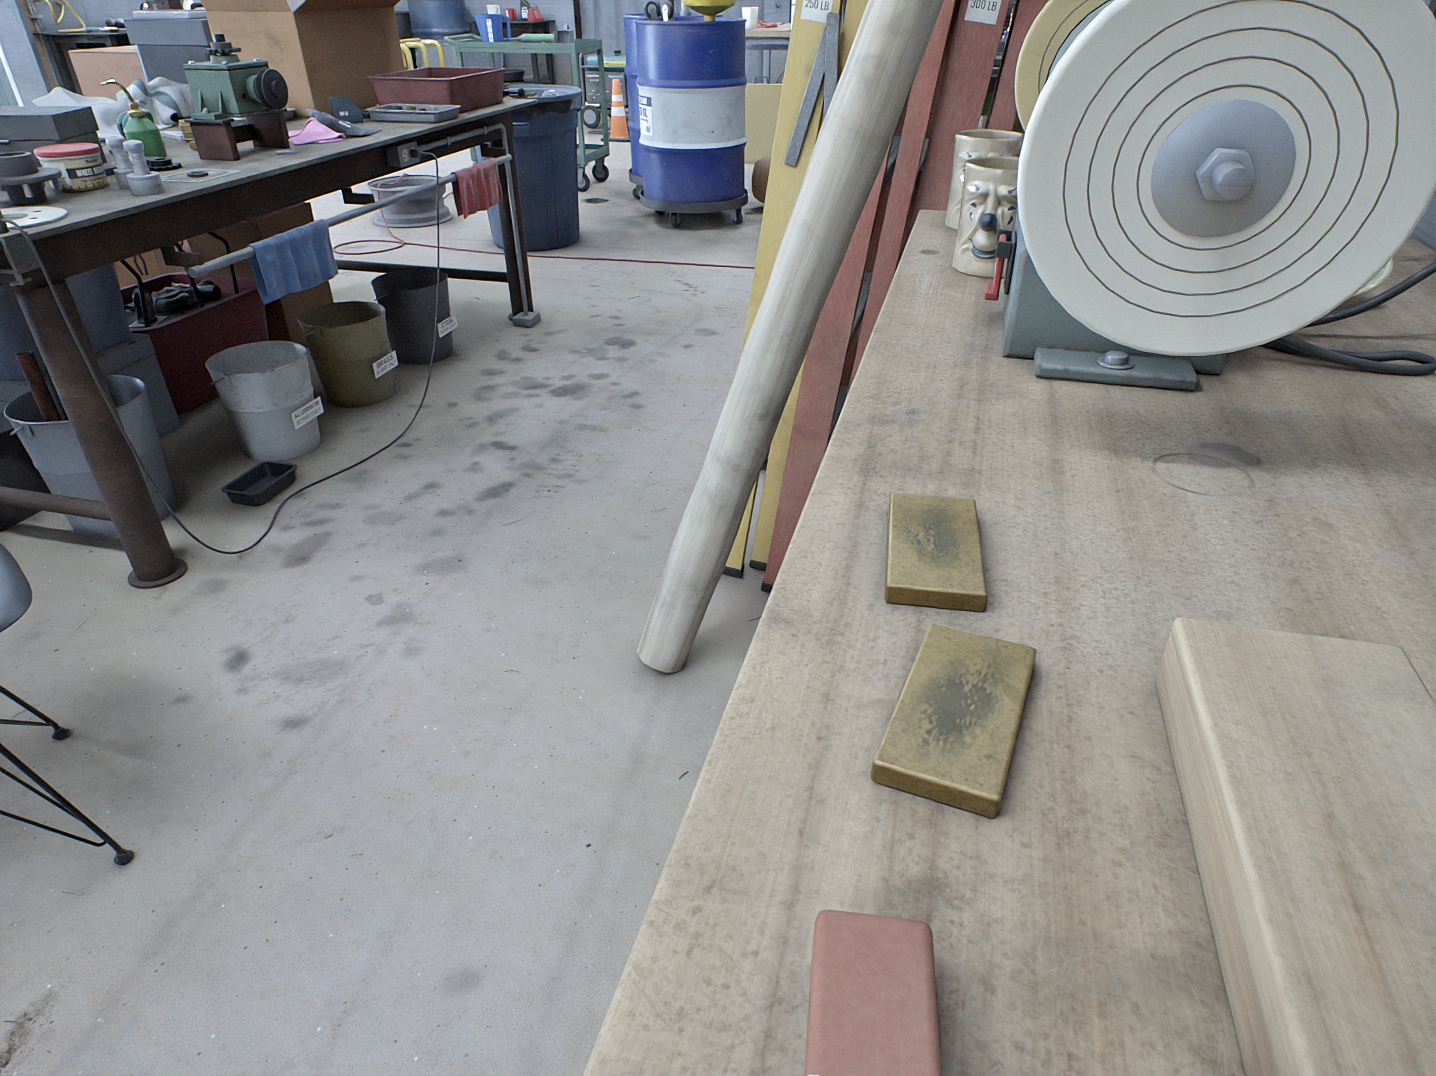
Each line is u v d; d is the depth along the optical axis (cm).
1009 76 148.9
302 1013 123.1
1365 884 27.6
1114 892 31.8
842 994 25.5
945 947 30.1
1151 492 56.4
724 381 314.0
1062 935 30.4
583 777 159.2
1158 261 50.7
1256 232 48.7
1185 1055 27.0
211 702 175.9
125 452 195.8
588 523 232.9
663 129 474.4
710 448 160.6
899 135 201.6
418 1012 123.2
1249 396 69.1
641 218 524.4
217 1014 123.0
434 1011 123.3
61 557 220.0
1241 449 61.3
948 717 37.5
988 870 32.6
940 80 192.6
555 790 156.7
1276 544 51.2
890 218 161.4
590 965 129.0
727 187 492.9
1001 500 55.6
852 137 131.5
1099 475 58.3
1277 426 64.5
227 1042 119.8
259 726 170.3
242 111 225.6
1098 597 46.9
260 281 219.6
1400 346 78.2
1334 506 54.8
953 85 150.8
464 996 125.1
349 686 179.8
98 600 204.8
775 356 147.9
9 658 187.5
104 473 194.6
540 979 127.2
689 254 456.6
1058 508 54.7
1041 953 29.9
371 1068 116.9
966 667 40.4
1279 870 28.1
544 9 930.3
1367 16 42.9
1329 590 47.4
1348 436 63.1
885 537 52.0
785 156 165.0
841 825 34.4
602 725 170.2
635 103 536.2
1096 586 47.7
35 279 173.7
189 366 288.8
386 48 320.2
